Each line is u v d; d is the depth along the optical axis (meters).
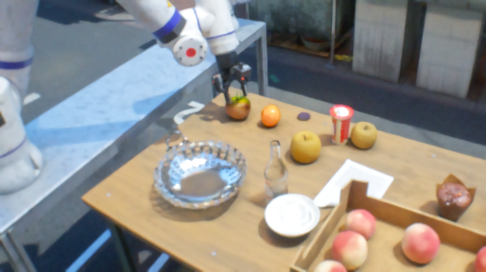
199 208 0.987
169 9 1.097
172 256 0.918
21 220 0.947
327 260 0.896
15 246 0.934
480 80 3.116
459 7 2.652
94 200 1.049
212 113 1.442
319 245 0.905
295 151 1.191
